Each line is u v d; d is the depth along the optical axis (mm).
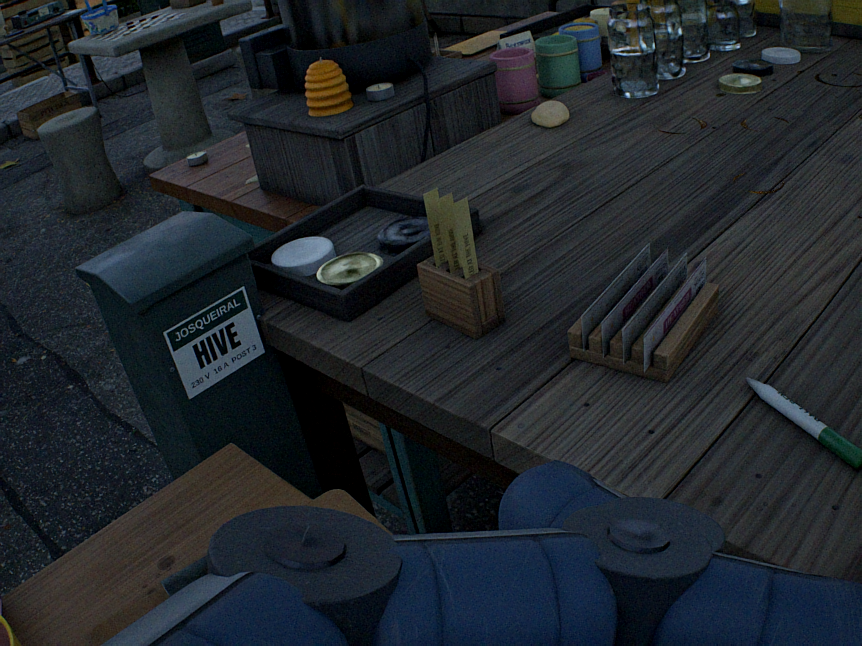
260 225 1232
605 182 911
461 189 953
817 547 443
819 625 71
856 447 488
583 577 75
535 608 72
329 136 1064
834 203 793
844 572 423
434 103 1148
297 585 66
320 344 718
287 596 64
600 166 951
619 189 890
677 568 76
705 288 649
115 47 3245
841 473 487
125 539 617
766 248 737
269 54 1198
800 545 447
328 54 1142
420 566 72
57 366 2486
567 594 74
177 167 1463
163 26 3388
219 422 778
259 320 778
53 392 2357
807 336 614
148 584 573
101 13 3573
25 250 3406
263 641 58
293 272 815
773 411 550
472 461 717
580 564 76
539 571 75
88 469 2013
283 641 59
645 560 77
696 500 495
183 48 3734
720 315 659
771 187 844
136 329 709
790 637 71
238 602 61
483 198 922
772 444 523
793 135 959
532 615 72
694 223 799
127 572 586
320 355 721
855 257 700
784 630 71
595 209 858
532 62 1358
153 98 3783
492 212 887
